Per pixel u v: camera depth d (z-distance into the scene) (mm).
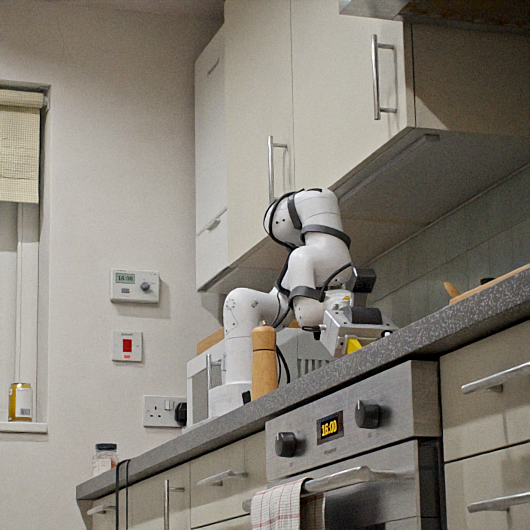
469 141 2835
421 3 2717
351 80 3027
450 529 1933
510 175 3032
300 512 2270
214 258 4029
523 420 1763
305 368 3278
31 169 4256
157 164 4292
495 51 2838
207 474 2989
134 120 4302
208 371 3347
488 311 1778
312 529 2214
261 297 3080
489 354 1855
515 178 3013
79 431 4058
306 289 2877
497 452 1821
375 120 2894
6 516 3953
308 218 2956
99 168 4239
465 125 2784
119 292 4149
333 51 3135
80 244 4174
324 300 2880
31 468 3999
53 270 4136
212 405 3047
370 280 2793
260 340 2804
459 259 3237
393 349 2040
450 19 2786
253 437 2723
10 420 4061
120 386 4118
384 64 2866
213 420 2832
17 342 4227
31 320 4252
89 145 4246
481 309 1795
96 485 3777
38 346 4230
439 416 1980
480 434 1867
